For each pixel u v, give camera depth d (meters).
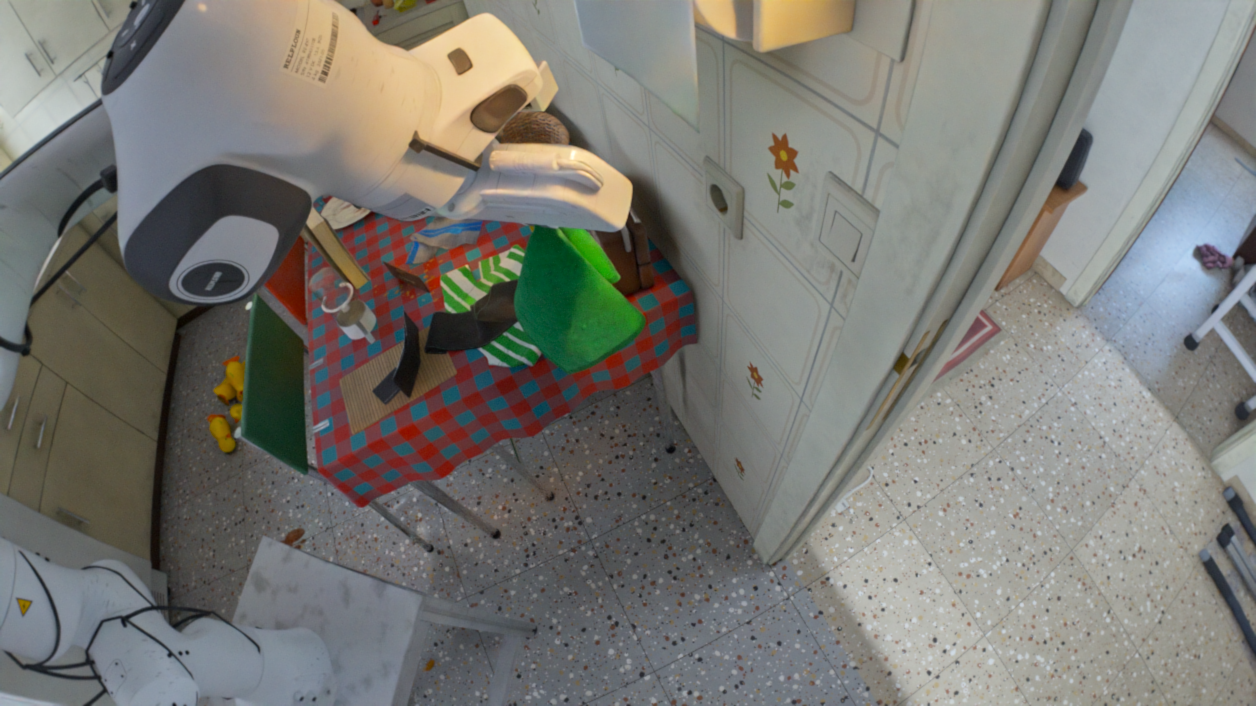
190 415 1.818
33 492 0.908
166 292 0.184
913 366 0.421
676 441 1.486
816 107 0.360
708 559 1.275
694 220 0.712
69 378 1.233
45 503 0.943
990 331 1.520
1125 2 0.145
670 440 1.388
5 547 0.231
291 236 0.211
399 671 0.635
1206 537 0.949
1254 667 0.647
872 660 1.054
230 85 0.138
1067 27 0.159
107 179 0.169
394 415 0.772
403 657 0.647
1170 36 0.765
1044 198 0.262
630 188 0.323
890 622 1.099
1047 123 0.215
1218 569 0.854
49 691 0.606
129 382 1.579
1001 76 0.195
